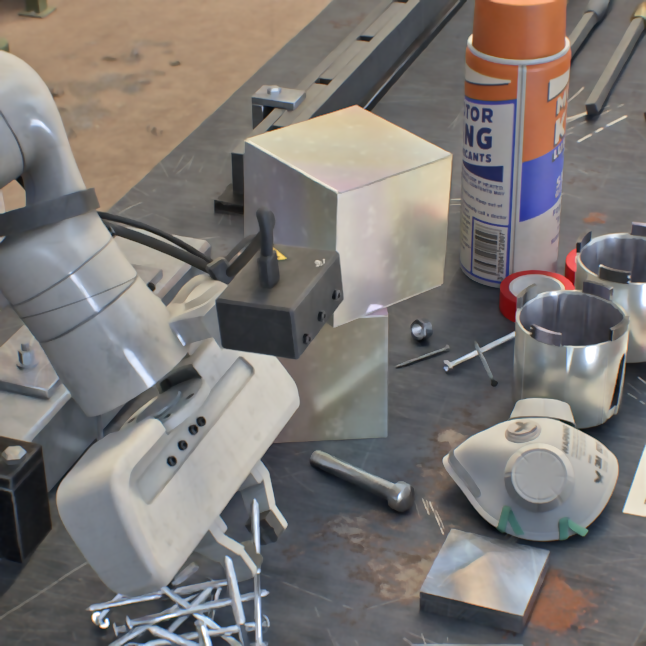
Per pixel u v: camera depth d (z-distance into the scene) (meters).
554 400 1.125
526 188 1.320
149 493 0.920
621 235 1.276
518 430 1.101
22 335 1.190
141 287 0.943
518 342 1.169
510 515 1.089
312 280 0.877
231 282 0.883
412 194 1.116
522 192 1.321
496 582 1.017
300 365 1.153
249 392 1.013
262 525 1.003
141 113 3.604
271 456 1.173
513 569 1.028
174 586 1.012
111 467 0.896
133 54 3.898
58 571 1.068
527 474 1.073
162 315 0.945
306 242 1.114
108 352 0.923
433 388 1.244
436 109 1.686
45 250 0.910
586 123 1.650
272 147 1.127
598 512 1.086
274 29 4.021
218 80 3.755
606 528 1.096
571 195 1.515
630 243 1.279
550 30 1.263
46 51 3.924
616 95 1.708
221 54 3.889
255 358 1.028
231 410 0.994
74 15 4.127
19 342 1.182
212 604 0.999
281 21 4.067
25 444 1.070
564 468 1.071
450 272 1.396
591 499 1.085
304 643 1.005
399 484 1.109
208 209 1.504
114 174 3.346
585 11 1.870
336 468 1.142
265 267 0.867
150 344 0.931
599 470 1.094
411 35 1.803
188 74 3.788
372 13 1.779
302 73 1.774
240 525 1.106
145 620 0.986
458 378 1.255
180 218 1.489
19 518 1.058
